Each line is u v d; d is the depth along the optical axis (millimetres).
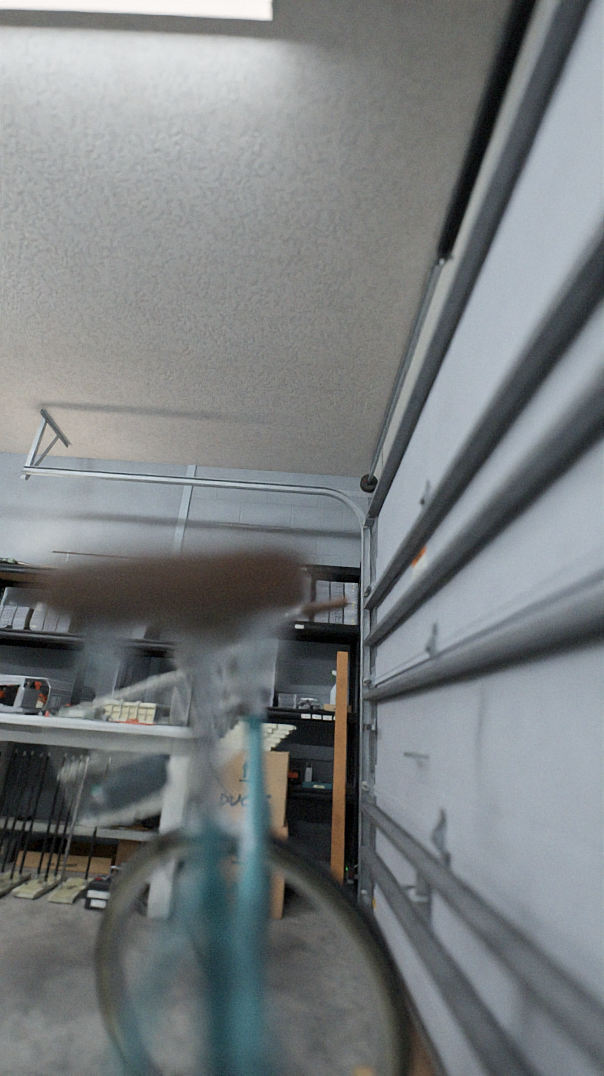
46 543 3517
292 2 1314
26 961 218
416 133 1595
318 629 2833
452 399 1519
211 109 1571
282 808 2201
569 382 829
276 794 2224
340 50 1406
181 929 333
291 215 1891
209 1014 346
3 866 2190
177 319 2430
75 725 2137
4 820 2405
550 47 890
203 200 1858
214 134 1640
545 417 907
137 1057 276
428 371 1734
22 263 2175
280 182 1776
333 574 2989
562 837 749
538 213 989
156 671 3160
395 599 2182
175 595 266
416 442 1992
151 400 3070
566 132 889
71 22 1381
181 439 3474
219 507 3671
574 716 745
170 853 910
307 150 1668
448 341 1615
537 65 917
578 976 678
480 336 1298
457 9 1302
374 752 2368
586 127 818
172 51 1433
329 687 3159
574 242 822
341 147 1652
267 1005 1385
